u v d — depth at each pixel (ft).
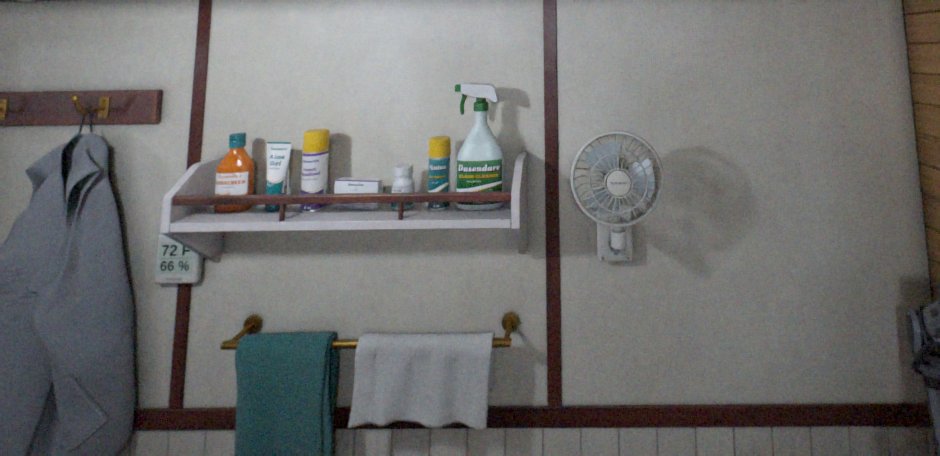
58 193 2.989
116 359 3.010
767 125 3.293
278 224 2.826
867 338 3.122
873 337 3.122
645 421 3.068
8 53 3.445
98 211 3.110
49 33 3.457
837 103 3.303
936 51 3.063
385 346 2.900
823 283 3.166
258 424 2.818
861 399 3.079
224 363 3.172
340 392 3.138
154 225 3.285
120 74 3.413
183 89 3.392
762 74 3.335
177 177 3.320
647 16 3.397
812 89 3.317
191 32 3.440
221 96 3.382
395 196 2.830
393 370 2.872
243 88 3.386
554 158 3.279
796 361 3.113
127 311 3.115
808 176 3.249
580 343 3.148
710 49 3.362
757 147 3.277
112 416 2.962
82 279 2.998
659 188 2.796
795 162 3.261
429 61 3.386
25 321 2.819
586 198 2.740
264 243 3.258
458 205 2.981
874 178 3.240
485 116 3.094
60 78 3.417
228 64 3.408
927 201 3.169
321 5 3.447
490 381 2.951
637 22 3.393
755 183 3.249
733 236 3.211
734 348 3.129
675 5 3.403
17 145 3.366
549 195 3.251
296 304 3.208
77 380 2.850
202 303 3.219
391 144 3.322
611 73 3.354
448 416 2.839
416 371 2.896
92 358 2.913
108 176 3.329
